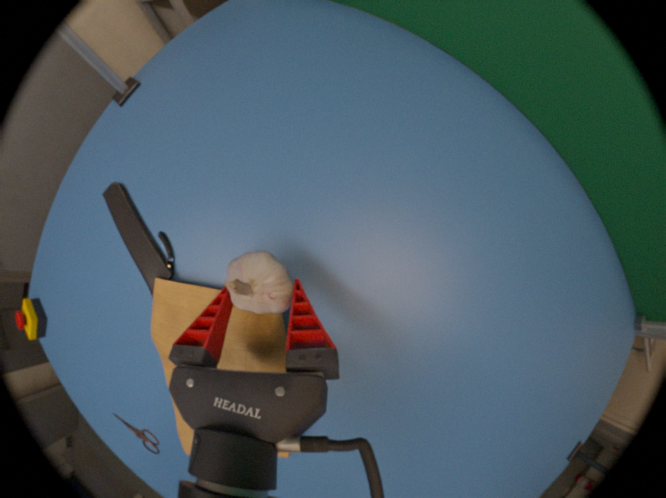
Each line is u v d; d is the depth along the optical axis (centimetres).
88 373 23.2
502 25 17.3
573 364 25.0
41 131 31.2
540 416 24.1
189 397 10.8
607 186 21.9
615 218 23.6
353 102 27.7
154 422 23.2
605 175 21.1
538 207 27.1
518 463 23.1
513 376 24.9
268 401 11.1
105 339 24.1
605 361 24.9
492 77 27.4
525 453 23.3
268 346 22.6
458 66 29.1
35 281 24.0
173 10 51.0
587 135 19.9
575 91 16.5
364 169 26.9
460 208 26.7
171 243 25.7
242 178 26.5
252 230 26.0
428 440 24.0
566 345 25.3
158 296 22.1
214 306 18.0
